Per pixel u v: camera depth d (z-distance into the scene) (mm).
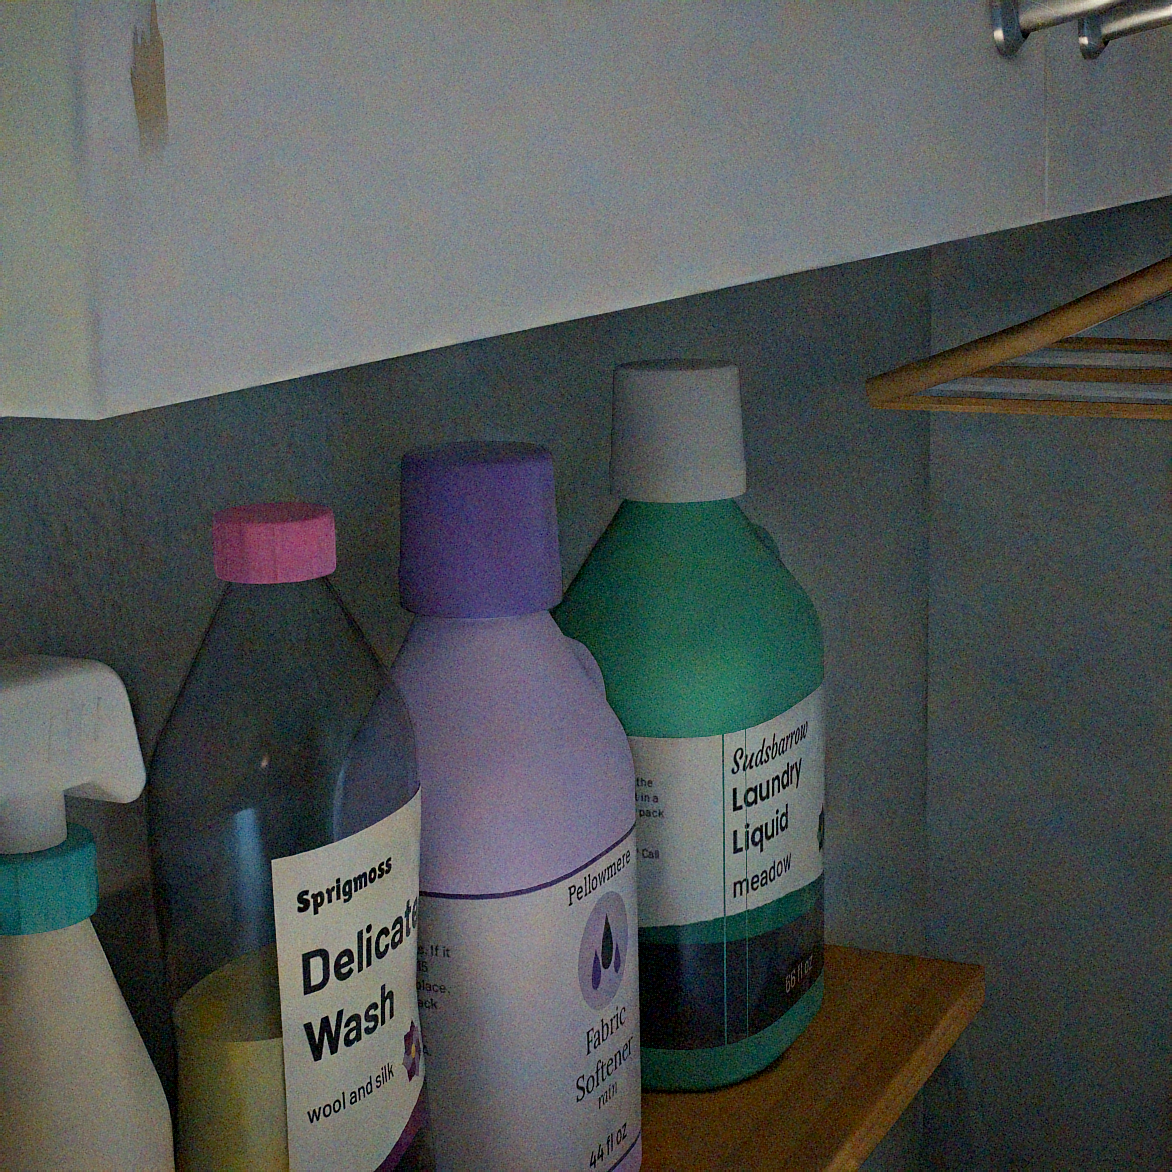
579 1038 738
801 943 908
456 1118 721
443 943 710
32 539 697
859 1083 879
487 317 293
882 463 1472
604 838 744
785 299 1287
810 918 917
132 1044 551
